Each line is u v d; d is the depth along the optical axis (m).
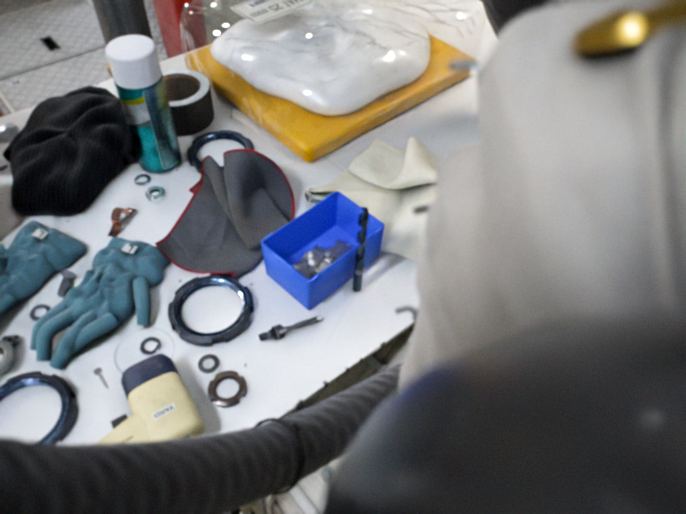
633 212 0.140
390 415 0.133
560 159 0.151
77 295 0.653
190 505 0.310
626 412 0.074
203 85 0.882
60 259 0.700
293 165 0.854
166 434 0.538
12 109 2.216
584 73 0.153
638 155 0.138
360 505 0.118
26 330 0.653
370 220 0.711
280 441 0.415
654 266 0.136
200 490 0.319
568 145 0.149
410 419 0.118
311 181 0.833
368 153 0.849
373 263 0.736
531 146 0.161
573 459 0.074
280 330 0.653
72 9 2.735
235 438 0.379
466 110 0.960
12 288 0.663
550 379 0.090
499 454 0.085
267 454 0.392
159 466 0.292
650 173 0.134
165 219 0.773
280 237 0.695
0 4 2.742
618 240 0.140
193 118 0.872
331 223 0.765
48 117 0.850
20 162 0.781
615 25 0.141
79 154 0.796
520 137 0.167
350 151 0.880
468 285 0.208
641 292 0.138
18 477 0.197
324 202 0.723
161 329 0.661
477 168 0.219
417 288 0.267
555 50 0.163
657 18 0.136
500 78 0.173
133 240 0.747
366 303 0.695
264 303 0.689
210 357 0.636
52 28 2.616
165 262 0.712
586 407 0.078
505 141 0.174
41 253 0.697
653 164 0.134
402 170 0.788
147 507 0.276
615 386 0.078
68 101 0.879
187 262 0.723
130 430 0.543
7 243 0.736
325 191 0.771
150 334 0.656
